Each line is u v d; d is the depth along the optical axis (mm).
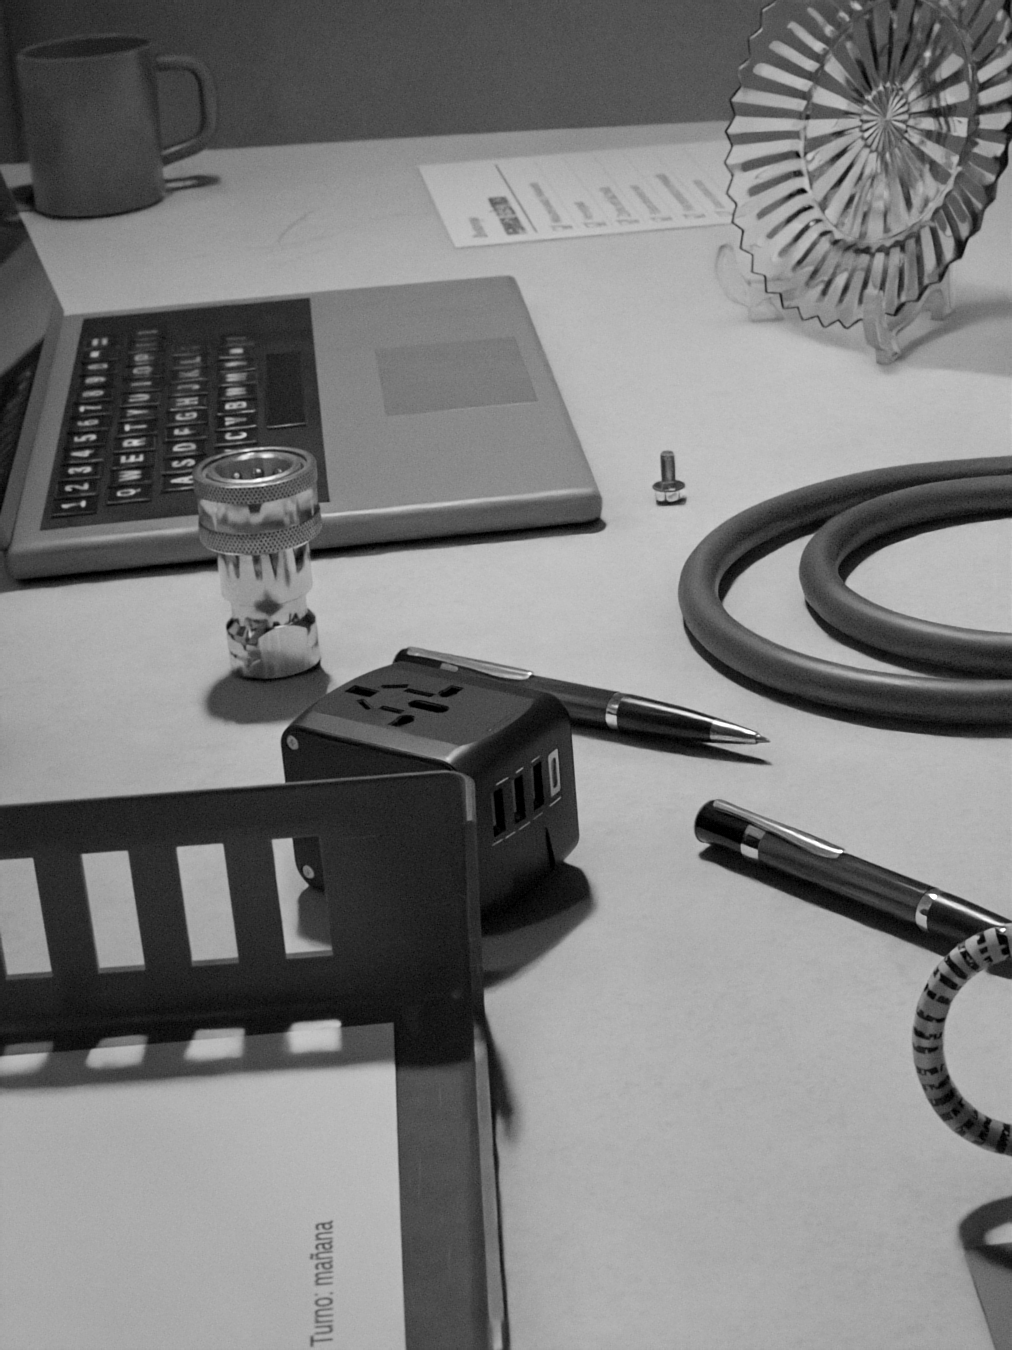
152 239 1420
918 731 816
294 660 854
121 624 899
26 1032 636
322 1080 617
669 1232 570
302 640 854
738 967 680
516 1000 664
